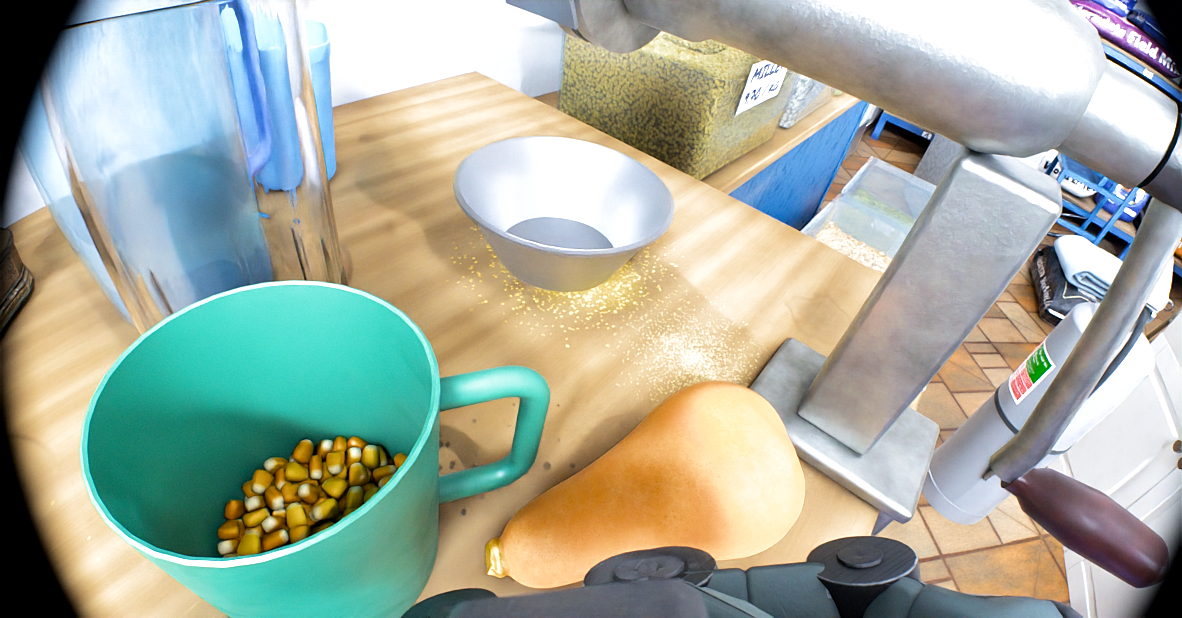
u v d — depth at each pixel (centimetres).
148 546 9.7
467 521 21.1
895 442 26.5
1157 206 15.0
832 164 108.6
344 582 12.8
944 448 128.8
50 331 23.1
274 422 18.9
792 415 26.7
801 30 17.6
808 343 32.7
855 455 25.5
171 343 14.3
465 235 34.6
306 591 12.1
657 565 8.3
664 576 7.9
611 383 27.6
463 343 27.9
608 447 24.8
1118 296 16.9
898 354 22.0
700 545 18.3
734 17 18.9
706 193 44.5
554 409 25.8
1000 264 18.1
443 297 30.1
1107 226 221.5
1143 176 14.2
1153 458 106.1
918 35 15.5
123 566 16.8
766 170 68.3
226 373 16.4
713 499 17.7
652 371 28.7
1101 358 18.0
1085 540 20.5
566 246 35.3
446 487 19.0
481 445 23.7
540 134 47.2
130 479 12.6
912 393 22.4
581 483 19.0
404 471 12.2
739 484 17.6
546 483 22.9
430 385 15.2
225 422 17.1
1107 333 17.5
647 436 19.4
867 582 6.8
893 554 7.4
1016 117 15.1
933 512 128.2
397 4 45.9
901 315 21.2
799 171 85.4
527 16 59.3
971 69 15.0
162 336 14.0
